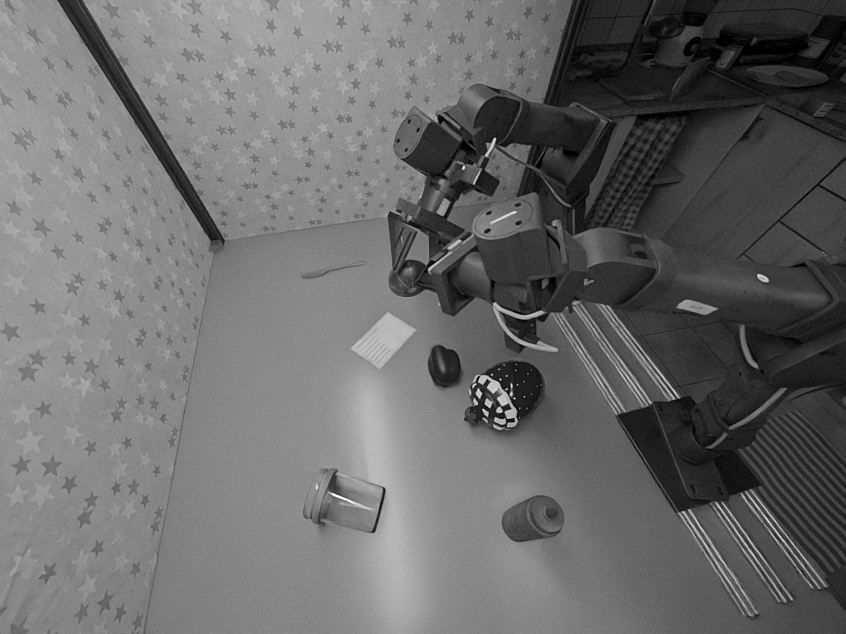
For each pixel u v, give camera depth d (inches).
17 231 16.90
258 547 22.25
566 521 23.25
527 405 24.30
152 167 30.44
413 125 16.94
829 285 11.39
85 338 19.68
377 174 39.51
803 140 51.30
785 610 20.44
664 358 64.56
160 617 20.10
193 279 33.94
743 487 23.69
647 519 23.35
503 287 14.00
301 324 33.60
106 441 19.73
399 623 19.99
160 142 30.68
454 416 27.83
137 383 23.20
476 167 16.96
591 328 32.73
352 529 22.90
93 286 21.03
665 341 66.98
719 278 11.72
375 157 37.82
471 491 24.38
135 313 24.39
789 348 13.42
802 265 12.69
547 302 13.44
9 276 16.08
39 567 14.91
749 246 60.78
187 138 31.91
